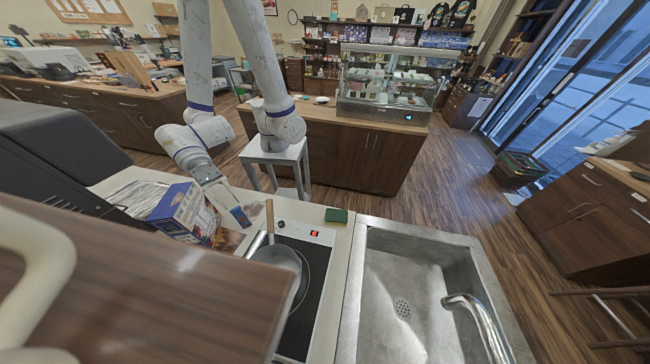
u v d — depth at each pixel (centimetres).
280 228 55.6
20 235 6.0
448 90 417.7
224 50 482.6
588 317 118.2
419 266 72.3
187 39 53.3
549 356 102.6
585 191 130.1
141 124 189.6
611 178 118.2
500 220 178.5
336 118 140.2
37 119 32.9
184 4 49.4
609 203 117.0
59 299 7.9
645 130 131.0
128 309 7.7
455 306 28.5
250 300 8.2
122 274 8.7
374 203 188.5
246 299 8.2
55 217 11.0
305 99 171.7
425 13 359.2
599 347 102.6
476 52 320.0
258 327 7.4
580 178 134.5
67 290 8.1
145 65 292.0
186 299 8.1
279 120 76.6
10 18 199.0
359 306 44.8
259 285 8.6
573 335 110.5
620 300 127.0
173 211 41.2
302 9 398.4
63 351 6.2
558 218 143.6
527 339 108.0
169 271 8.9
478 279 52.2
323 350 38.3
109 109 188.3
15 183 31.7
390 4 361.3
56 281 6.7
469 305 25.1
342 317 42.9
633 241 104.4
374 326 56.8
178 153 52.8
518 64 263.3
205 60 58.1
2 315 5.7
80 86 173.6
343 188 204.3
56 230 6.8
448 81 405.5
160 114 176.0
